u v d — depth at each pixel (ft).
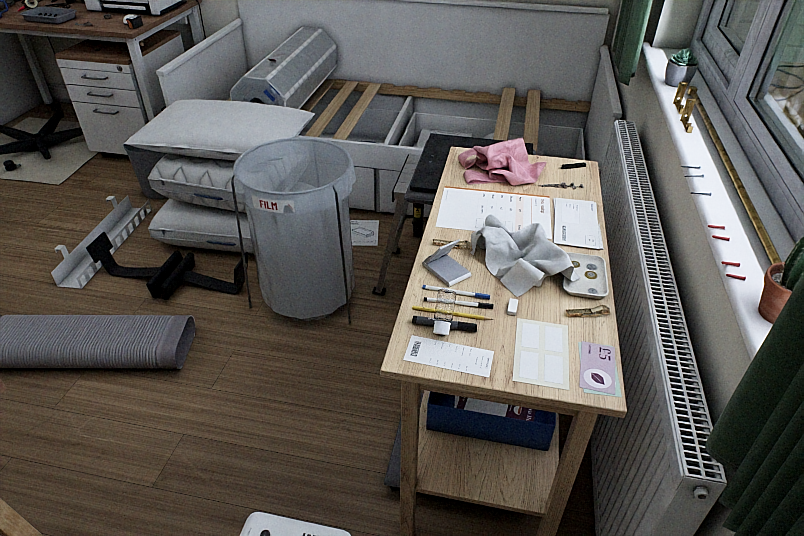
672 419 3.336
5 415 6.245
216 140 7.350
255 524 3.675
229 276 8.145
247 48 11.122
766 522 2.046
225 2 10.802
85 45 9.946
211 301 7.727
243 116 7.660
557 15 9.635
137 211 9.076
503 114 9.538
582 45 9.841
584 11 9.472
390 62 10.710
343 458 5.874
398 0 9.969
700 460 3.109
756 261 3.440
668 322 3.954
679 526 3.315
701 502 3.139
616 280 5.324
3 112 11.899
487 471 4.756
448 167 5.716
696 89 5.421
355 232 9.022
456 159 5.849
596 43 9.776
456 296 4.193
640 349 4.193
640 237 4.745
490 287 4.276
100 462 5.809
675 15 6.391
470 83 10.641
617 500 4.252
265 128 7.490
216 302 7.712
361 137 11.360
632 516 3.829
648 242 4.700
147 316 7.052
